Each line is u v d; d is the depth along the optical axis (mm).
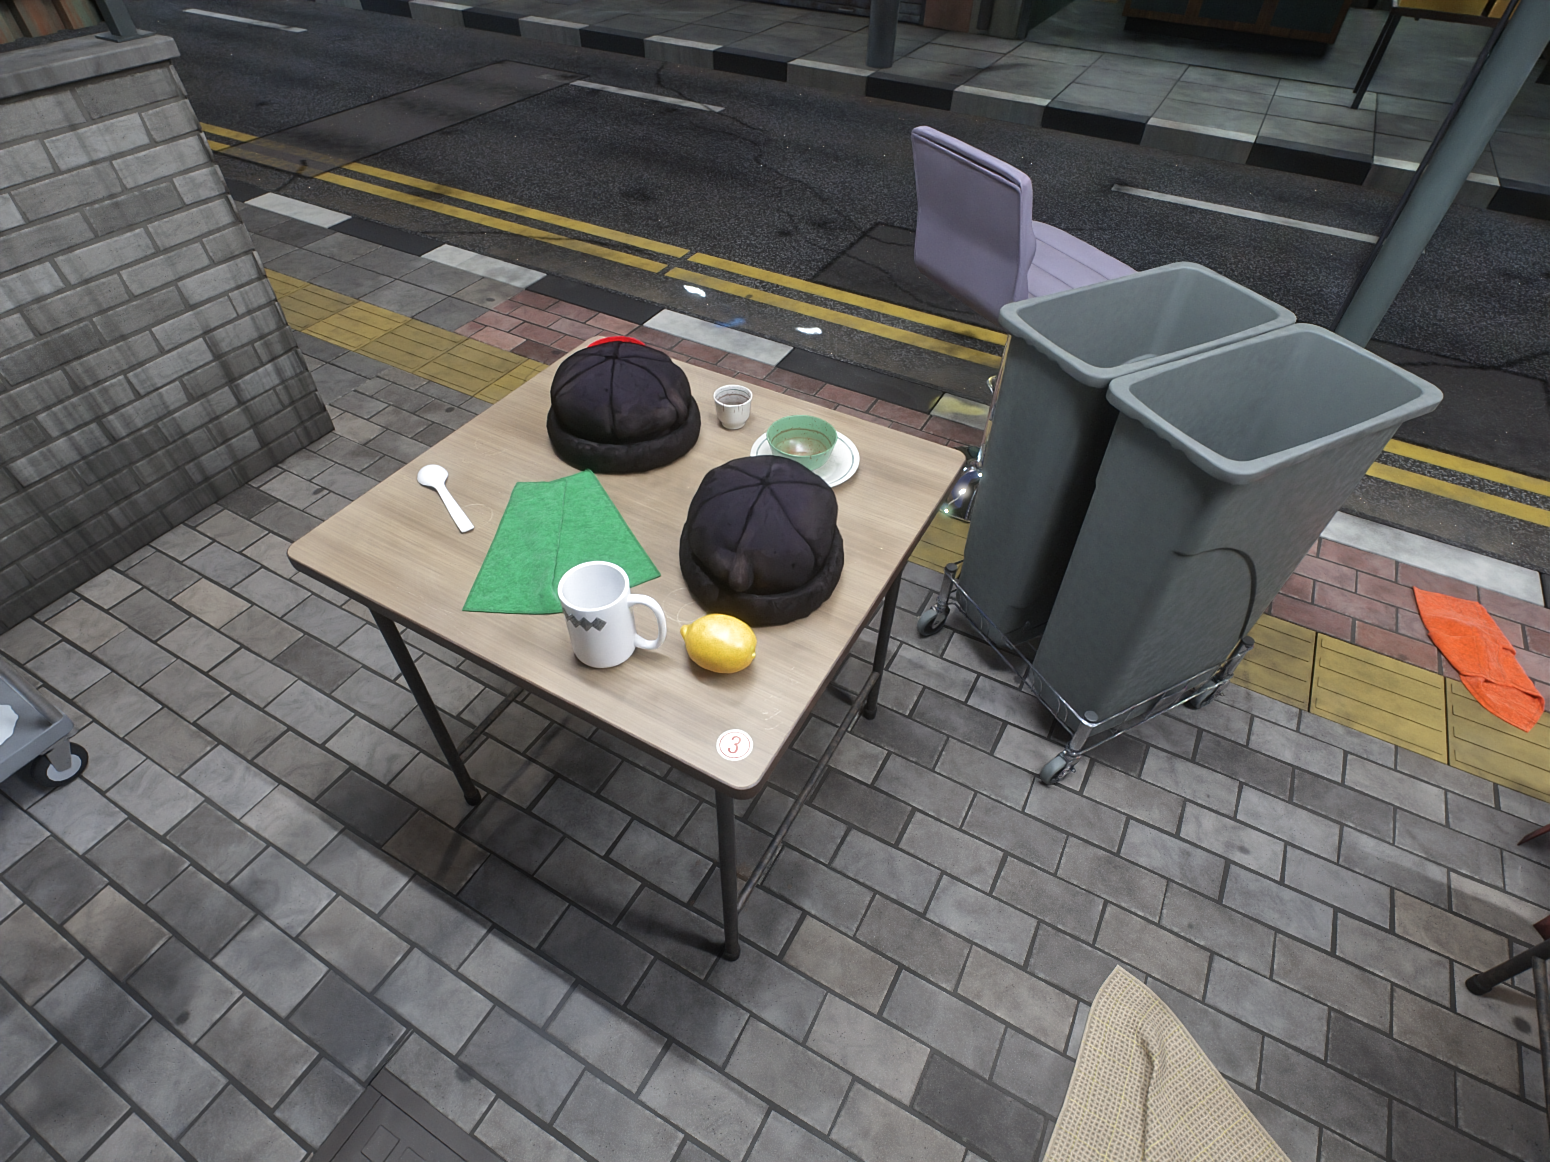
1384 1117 1338
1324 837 1693
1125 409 1261
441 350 3002
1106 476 1379
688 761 932
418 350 2998
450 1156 1281
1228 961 1513
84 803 1691
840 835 1677
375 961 1484
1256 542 1360
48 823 1658
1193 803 1747
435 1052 1382
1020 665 2004
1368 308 1786
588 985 1465
